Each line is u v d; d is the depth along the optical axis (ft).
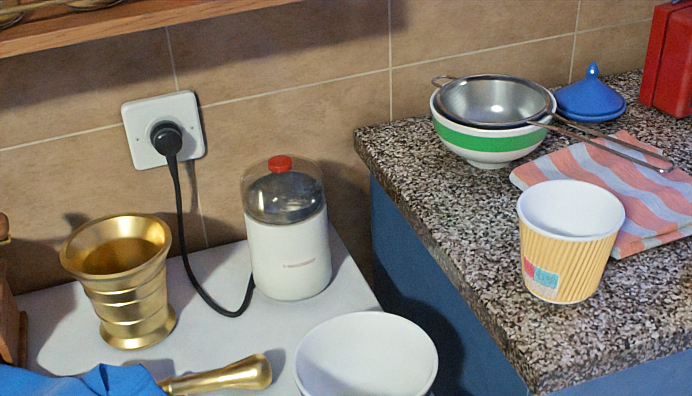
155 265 2.661
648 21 3.363
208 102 2.967
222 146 3.093
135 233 2.884
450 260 2.541
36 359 2.877
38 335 2.977
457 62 3.196
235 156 3.137
